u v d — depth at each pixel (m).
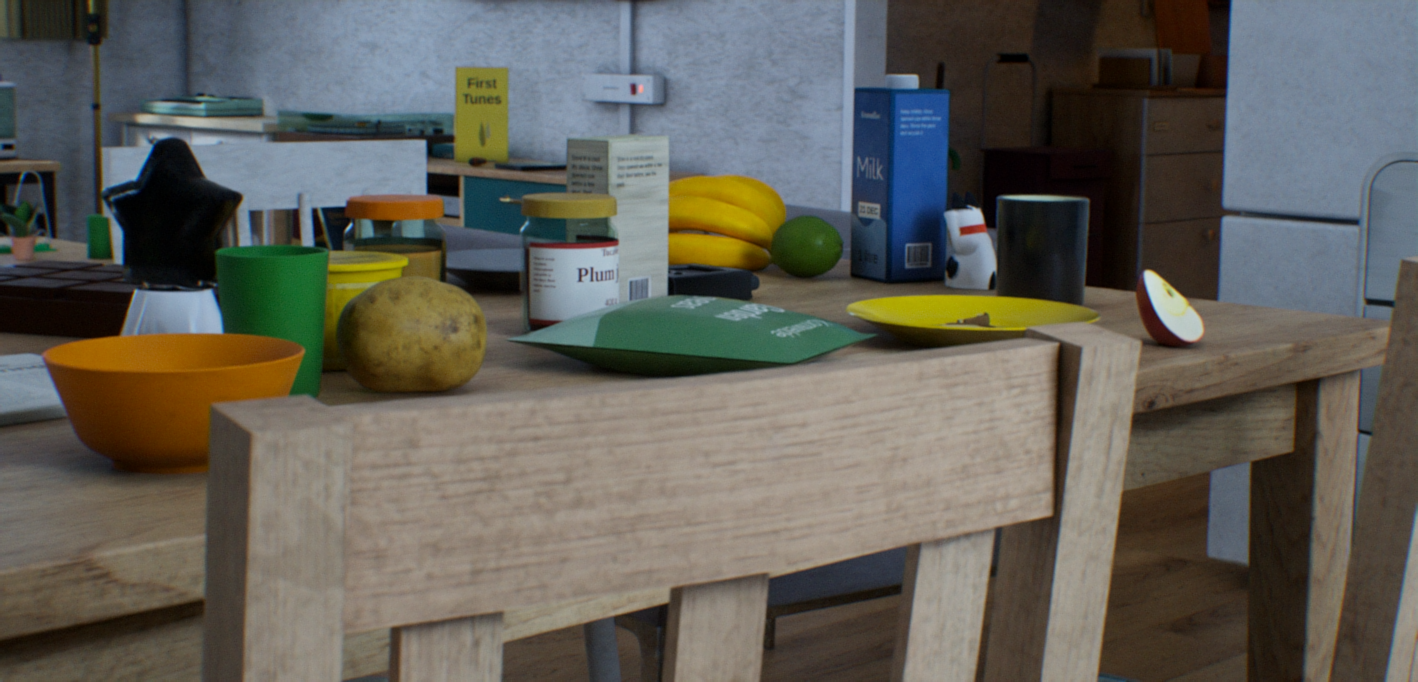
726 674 0.808
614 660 2.199
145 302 1.467
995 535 2.795
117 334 1.610
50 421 1.277
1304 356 1.689
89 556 0.956
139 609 0.976
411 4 6.604
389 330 1.355
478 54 6.385
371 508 0.697
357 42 6.827
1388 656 1.222
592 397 0.734
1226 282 3.844
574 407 0.731
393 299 1.365
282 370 1.134
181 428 1.106
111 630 1.026
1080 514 0.887
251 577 0.668
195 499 1.070
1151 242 6.472
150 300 1.466
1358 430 2.233
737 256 2.128
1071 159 6.140
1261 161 3.772
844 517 0.804
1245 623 3.642
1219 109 6.662
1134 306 1.898
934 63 6.256
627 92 5.847
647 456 0.749
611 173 1.730
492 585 0.723
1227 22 7.331
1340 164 3.662
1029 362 0.863
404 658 0.721
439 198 1.627
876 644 3.488
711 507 0.766
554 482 0.731
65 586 0.949
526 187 5.603
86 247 5.429
